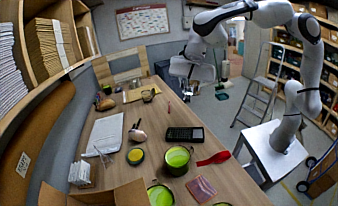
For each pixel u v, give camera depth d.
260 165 0.469
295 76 1.736
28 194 0.102
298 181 0.666
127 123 0.699
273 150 0.489
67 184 0.340
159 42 2.063
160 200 0.261
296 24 0.185
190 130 0.561
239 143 0.695
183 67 0.476
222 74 2.785
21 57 0.089
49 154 0.312
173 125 0.639
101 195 0.259
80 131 0.672
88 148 0.522
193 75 0.474
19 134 0.123
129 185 0.257
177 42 2.179
